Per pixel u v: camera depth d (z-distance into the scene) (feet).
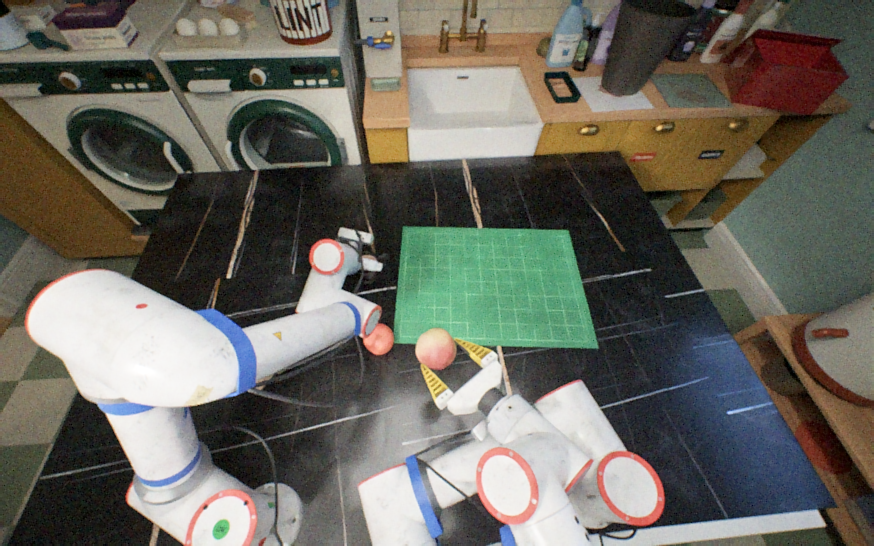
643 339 3.309
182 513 1.967
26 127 4.388
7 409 5.279
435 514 2.163
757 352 5.360
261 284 3.618
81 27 3.556
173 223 4.075
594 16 5.405
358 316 2.355
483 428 1.995
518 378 3.093
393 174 4.575
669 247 3.930
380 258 3.815
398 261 3.794
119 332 1.228
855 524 4.193
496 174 4.590
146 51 3.745
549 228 4.074
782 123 5.605
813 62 4.710
